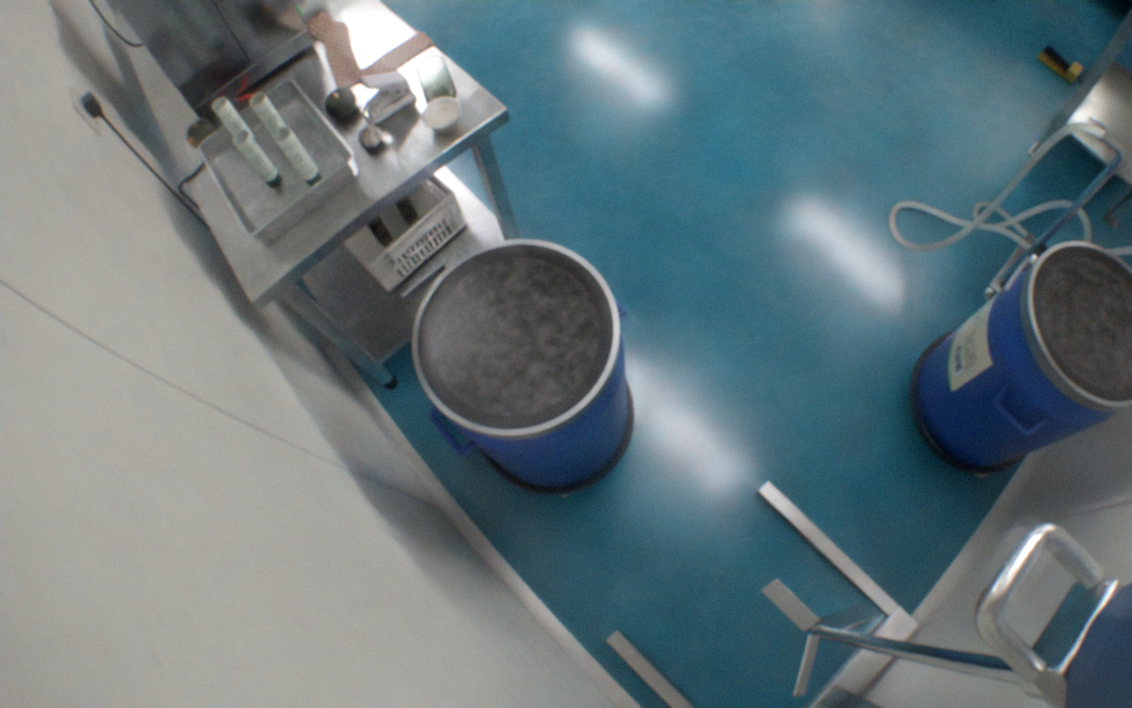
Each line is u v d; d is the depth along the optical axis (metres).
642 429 1.728
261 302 1.097
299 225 1.146
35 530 0.251
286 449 0.829
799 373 1.791
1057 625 0.255
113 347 0.514
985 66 2.356
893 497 1.628
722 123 2.192
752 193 2.061
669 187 2.072
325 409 1.249
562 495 1.600
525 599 1.521
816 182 2.080
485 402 1.061
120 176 0.885
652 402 1.761
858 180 2.085
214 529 0.475
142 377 0.539
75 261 0.533
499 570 1.551
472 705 0.679
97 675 0.221
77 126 0.780
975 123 2.211
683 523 1.615
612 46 2.370
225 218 1.159
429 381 1.072
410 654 0.654
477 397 1.065
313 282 1.733
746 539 1.593
